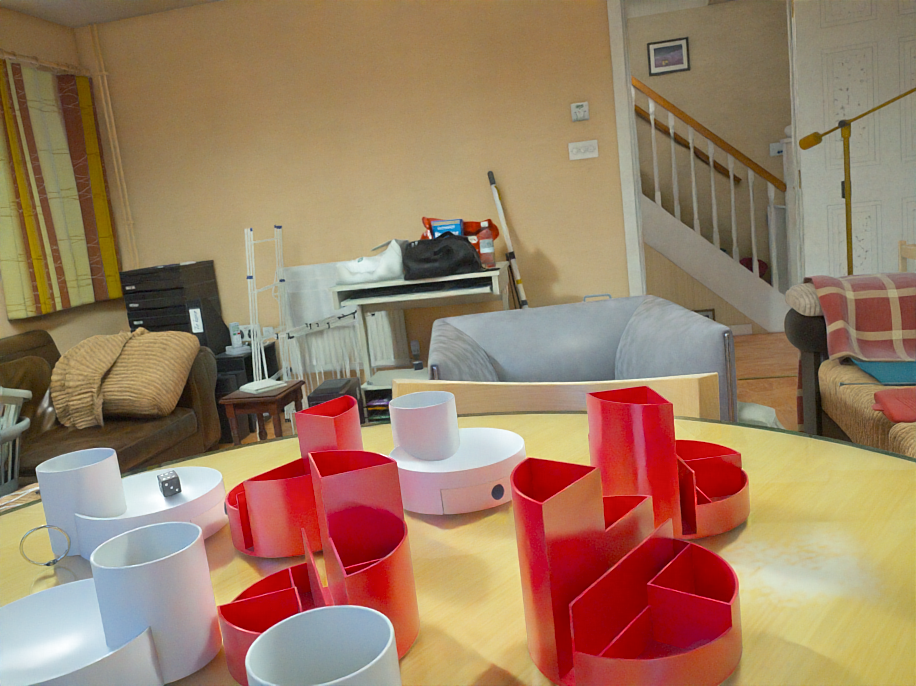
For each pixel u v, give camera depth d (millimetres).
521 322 2312
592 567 505
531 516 469
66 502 766
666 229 5158
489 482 771
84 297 4201
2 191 3634
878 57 3548
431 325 4299
